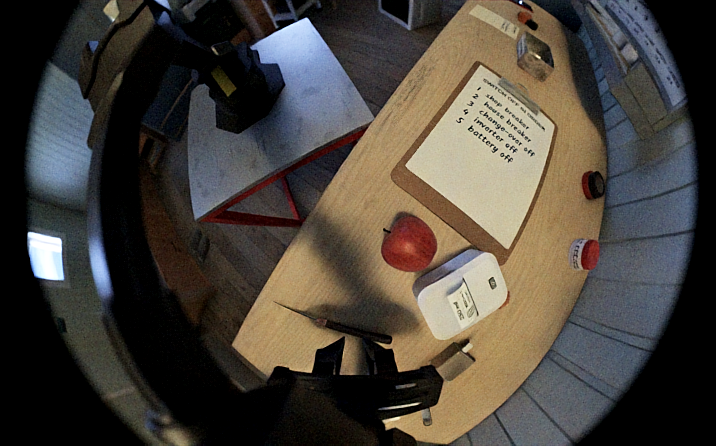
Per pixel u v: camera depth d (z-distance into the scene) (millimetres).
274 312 250
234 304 1096
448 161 266
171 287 777
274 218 713
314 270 259
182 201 1338
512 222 235
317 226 272
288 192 1009
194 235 1199
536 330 186
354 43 1463
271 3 1364
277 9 1384
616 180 184
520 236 230
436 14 1306
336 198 278
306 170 1243
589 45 275
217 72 277
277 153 356
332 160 1237
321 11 1658
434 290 191
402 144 284
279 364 226
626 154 151
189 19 898
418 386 99
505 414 117
